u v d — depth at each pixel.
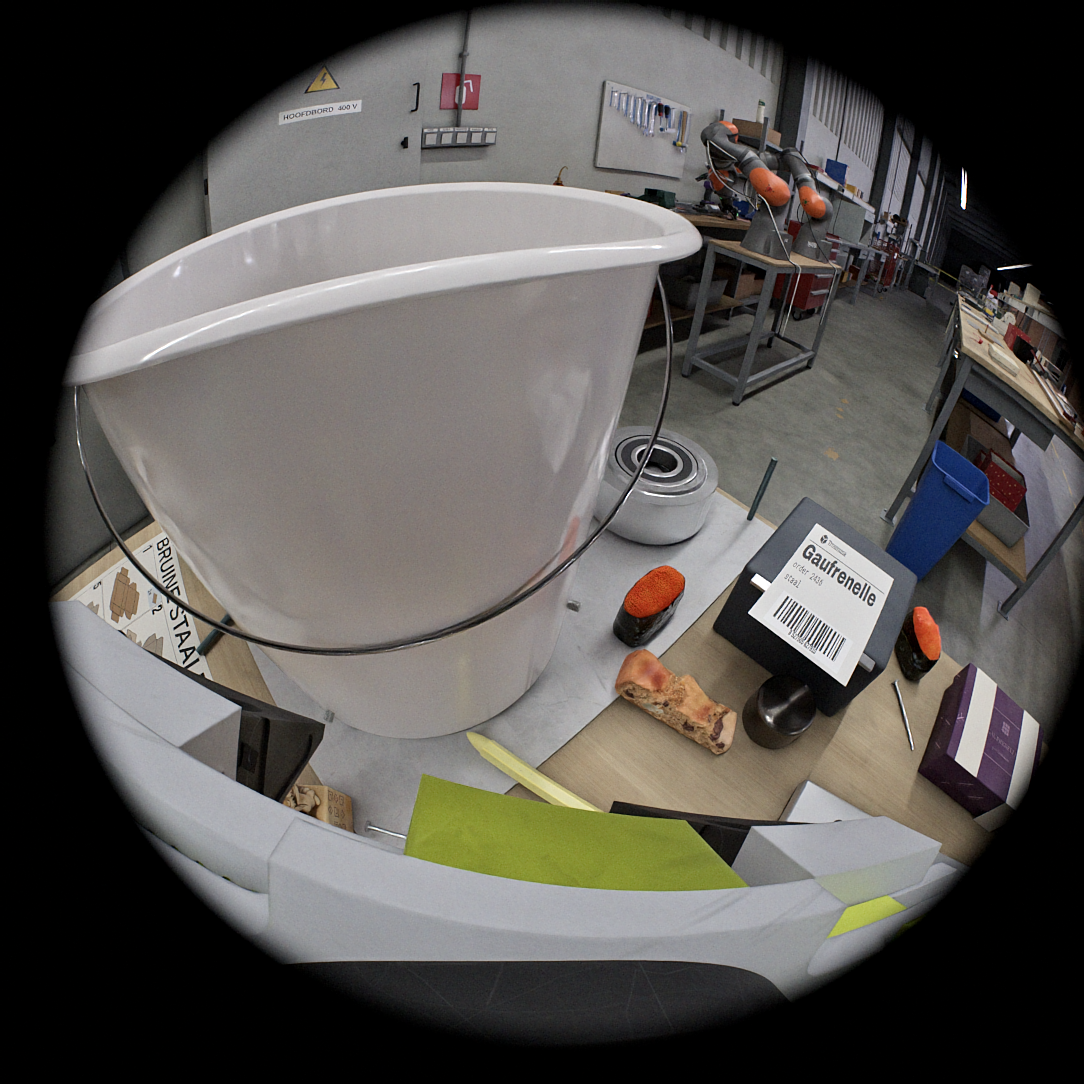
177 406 0.073
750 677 0.313
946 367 2.544
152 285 0.142
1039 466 2.725
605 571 0.370
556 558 0.194
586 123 1.867
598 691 0.297
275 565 0.118
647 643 0.326
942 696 0.296
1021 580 1.326
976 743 0.221
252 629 0.159
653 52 1.681
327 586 0.129
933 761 0.232
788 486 1.894
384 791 0.232
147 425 0.076
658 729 0.283
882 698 0.299
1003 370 1.132
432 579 0.144
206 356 0.067
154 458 0.085
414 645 0.162
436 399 0.099
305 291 0.060
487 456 0.120
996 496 1.474
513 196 0.237
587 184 2.182
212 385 0.072
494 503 0.136
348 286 0.063
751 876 0.059
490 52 1.243
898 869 0.051
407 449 0.104
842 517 1.787
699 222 1.907
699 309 2.213
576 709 0.287
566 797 0.235
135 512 1.369
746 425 2.213
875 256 5.308
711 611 0.354
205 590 0.313
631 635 0.313
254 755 0.059
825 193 4.306
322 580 0.126
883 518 1.807
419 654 0.175
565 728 0.277
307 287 0.061
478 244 0.264
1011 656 1.274
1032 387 1.150
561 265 0.080
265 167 0.902
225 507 0.098
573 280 0.099
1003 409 1.205
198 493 0.094
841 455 2.141
